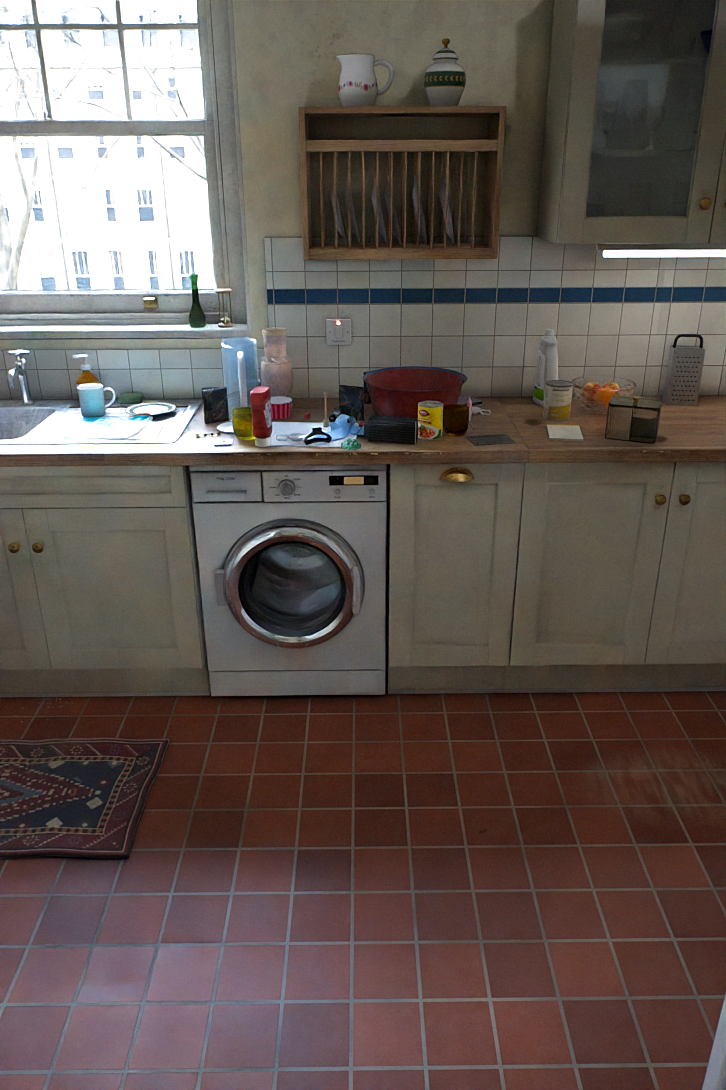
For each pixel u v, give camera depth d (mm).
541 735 2711
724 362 2972
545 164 2660
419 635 2764
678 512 2586
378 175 2720
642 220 2482
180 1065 1723
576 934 2012
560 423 2709
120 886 2151
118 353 2939
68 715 2819
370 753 2631
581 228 2489
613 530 2611
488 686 2920
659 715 2806
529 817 2372
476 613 2727
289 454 2456
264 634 2734
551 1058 1734
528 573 2668
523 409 2864
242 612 2703
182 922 2048
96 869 2203
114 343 2933
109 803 2420
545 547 2640
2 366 2954
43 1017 1821
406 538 2614
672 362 2851
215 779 2523
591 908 2082
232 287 2955
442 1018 1816
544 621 2745
